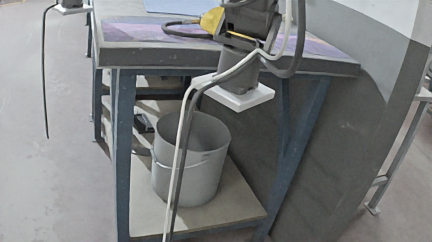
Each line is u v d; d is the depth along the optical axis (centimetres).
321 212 106.1
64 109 190.8
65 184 137.8
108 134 141.6
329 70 82.2
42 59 77.8
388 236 145.5
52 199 127.8
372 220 155.6
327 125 102.8
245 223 116.3
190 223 107.6
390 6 73.7
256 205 121.4
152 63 62.9
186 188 109.2
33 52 260.0
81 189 137.9
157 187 114.6
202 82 44.8
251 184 150.1
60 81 221.3
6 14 372.2
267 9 40.2
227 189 126.4
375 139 86.5
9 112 174.1
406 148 141.4
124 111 72.0
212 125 123.5
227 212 115.5
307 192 113.2
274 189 114.4
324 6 99.1
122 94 69.5
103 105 162.0
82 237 115.5
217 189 125.3
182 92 201.7
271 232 135.3
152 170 116.9
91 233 118.6
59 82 219.7
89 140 170.1
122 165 80.1
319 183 107.2
